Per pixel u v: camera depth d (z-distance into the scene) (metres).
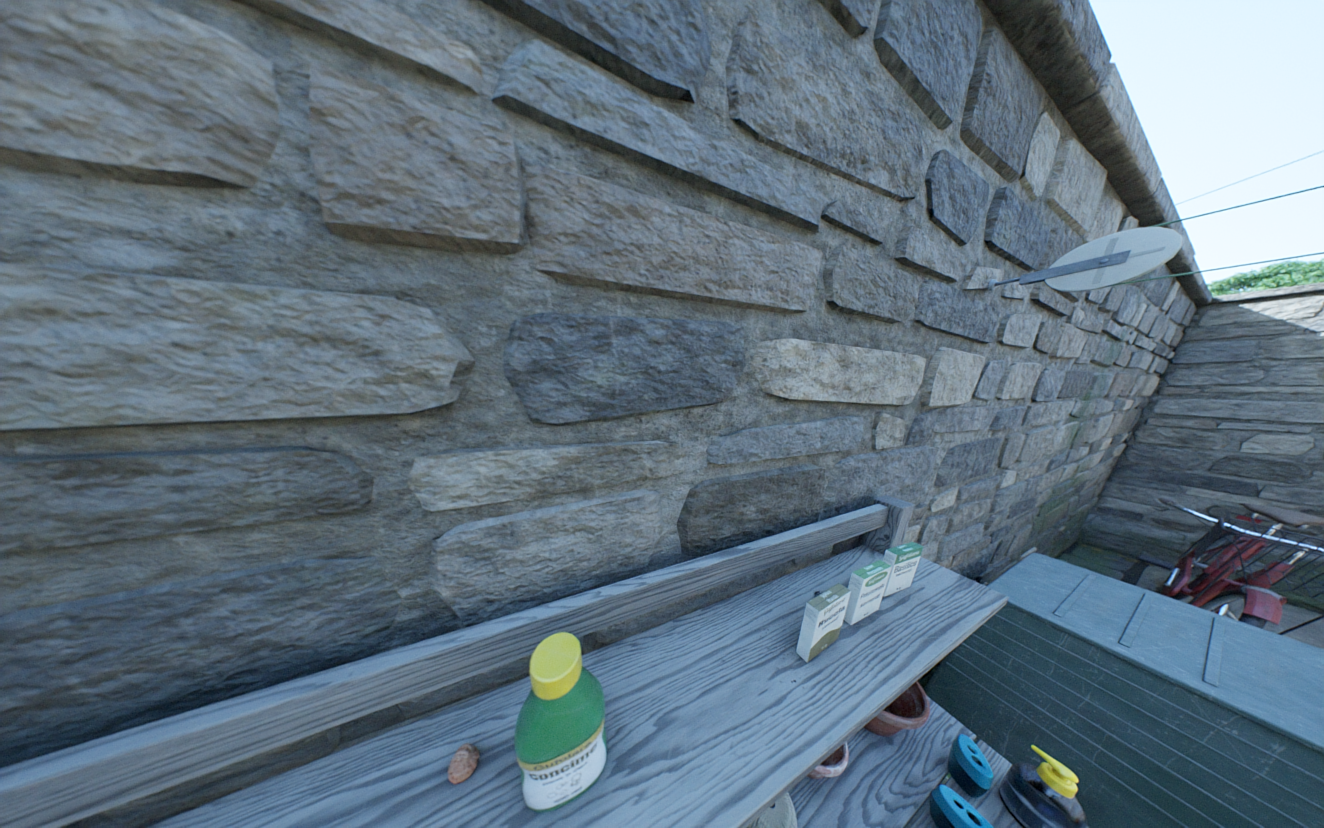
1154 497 1.893
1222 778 0.585
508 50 0.201
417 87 0.188
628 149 0.242
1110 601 0.848
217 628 0.211
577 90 0.214
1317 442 1.484
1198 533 1.774
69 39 0.132
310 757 0.264
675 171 0.264
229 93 0.155
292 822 0.209
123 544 0.186
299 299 0.184
